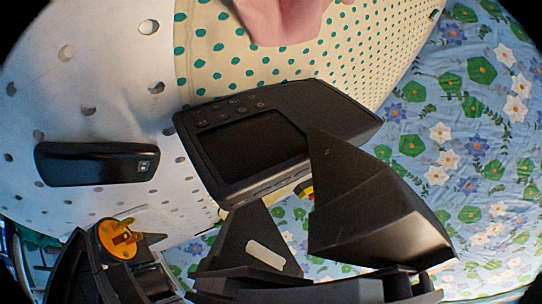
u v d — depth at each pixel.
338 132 0.118
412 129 0.330
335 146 0.063
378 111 0.385
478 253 0.199
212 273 0.056
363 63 0.185
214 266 0.077
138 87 0.084
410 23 0.131
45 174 0.056
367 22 0.116
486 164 0.192
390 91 0.327
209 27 0.074
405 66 0.254
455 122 0.234
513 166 0.127
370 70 0.208
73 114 0.061
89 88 0.059
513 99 0.088
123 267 0.082
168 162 0.165
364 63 0.185
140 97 0.091
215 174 0.090
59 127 0.057
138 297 0.069
